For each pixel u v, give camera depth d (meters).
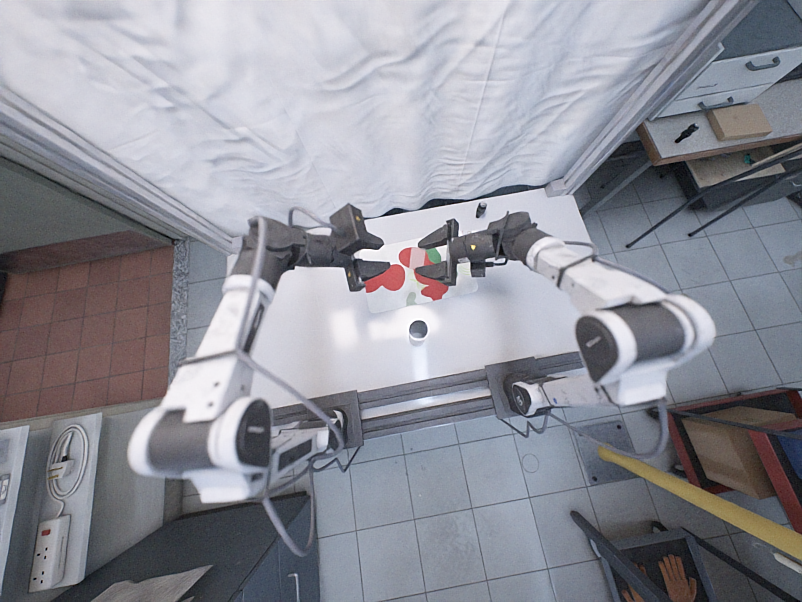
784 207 1.614
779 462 0.860
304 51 0.370
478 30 0.389
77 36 0.327
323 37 0.355
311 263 0.380
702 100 0.843
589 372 0.282
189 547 0.992
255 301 0.304
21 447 0.743
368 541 1.261
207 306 1.572
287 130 0.481
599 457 1.309
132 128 0.433
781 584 1.178
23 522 0.820
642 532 1.238
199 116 0.433
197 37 0.330
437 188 0.758
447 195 0.785
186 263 1.644
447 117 0.534
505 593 1.198
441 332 0.704
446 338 0.700
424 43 0.386
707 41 0.408
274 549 0.900
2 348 1.547
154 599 0.655
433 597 1.202
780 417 1.060
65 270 1.657
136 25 0.311
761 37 0.722
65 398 1.467
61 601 0.830
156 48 0.334
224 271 1.624
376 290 0.735
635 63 0.475
